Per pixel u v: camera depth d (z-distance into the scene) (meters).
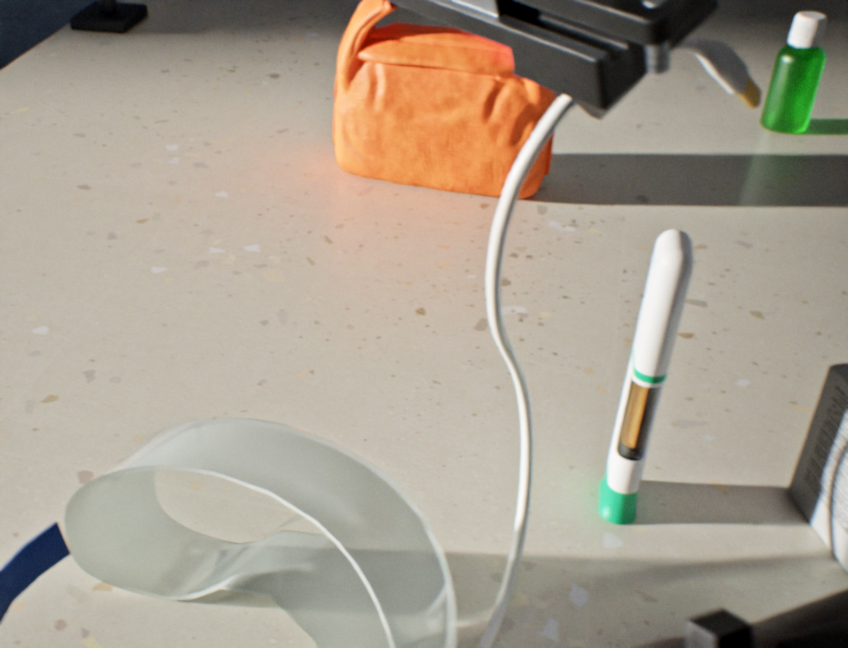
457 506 0.497
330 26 1.076
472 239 0.706
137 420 0.557
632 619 0.439
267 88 0.940
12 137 0.866
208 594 0.457
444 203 0.750
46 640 0.439
